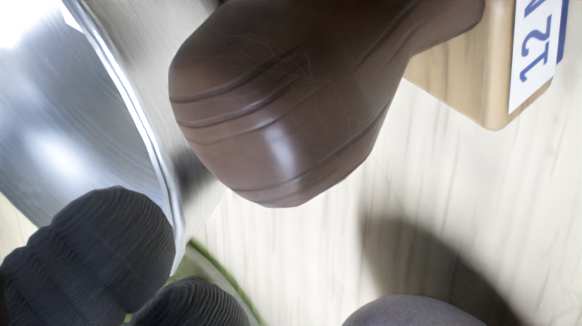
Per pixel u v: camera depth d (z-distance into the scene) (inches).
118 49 11.52
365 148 8.75
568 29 10.33
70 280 5.87
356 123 8.55
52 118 15.68
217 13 8.80
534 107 11.17
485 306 13.56
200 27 8.79
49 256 5.91
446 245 13.42
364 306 12.92
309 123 8.38
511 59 9.72
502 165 11.97
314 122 8.39
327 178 8.69
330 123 8.44
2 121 15.62
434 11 9.18
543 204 11.87
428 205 13.22
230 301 6.58
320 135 8.43
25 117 15.67
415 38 9.18
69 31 15.42
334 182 8.82
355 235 14.62
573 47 10.41
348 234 14.72
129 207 6.00
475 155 12.17
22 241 23.14
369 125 8.66
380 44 8.79
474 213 12.73
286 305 16.94
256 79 8.31
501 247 12.74
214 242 17.39
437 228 13.35
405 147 12.91
